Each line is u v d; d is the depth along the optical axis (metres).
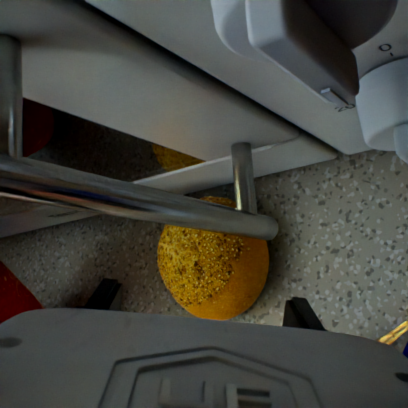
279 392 0.100
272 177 0.332
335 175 0.311
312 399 0.099
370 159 0.300
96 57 0.164
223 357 0.110
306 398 0.097
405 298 0.282
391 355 0.125
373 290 0.292
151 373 0.101
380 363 0.119
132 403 0.090
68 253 0.422
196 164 0.286
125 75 0.177
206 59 0.171
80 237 0.417
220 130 0.235
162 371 0.103
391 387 0.108
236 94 0.206
